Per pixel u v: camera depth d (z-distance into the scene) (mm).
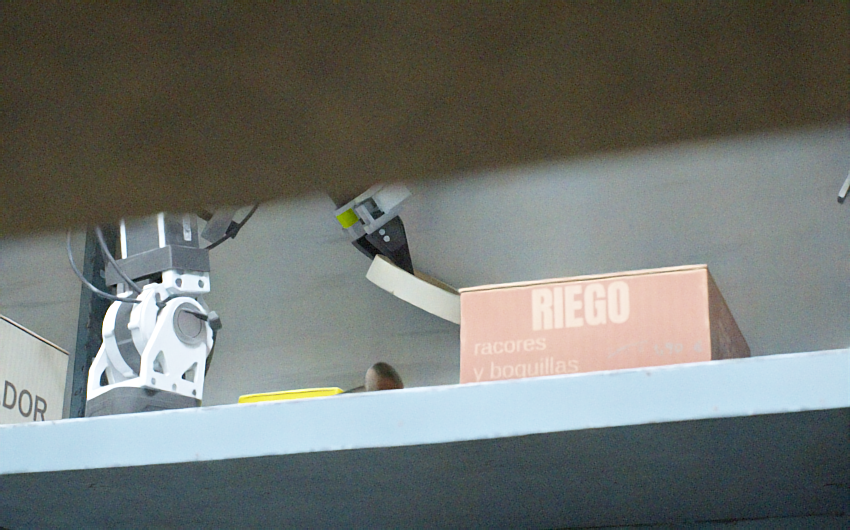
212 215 204
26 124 180
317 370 1680
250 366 1710
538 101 172
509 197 1666
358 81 168
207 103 174
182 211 203
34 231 211
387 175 192
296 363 1692
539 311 1085
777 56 162
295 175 192
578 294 1079
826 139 1562
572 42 160
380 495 1376
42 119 178
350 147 184
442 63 164
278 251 1746
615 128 178
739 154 1589
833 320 1500
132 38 160
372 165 189
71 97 173
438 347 1638
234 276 1755
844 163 1547
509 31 158
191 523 1508
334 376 1670
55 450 1142
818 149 1561
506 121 177
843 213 1531
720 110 174
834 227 1530
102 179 194
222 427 1100
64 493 1389
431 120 177
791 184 1560
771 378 974
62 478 1332
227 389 1711
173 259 1369
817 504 1385
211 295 1758
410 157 187
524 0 152
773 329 1518
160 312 1360
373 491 1361
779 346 1511
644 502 1387
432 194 1700
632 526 1480
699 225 1580
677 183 1603
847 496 1353
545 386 1025
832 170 1549
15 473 1151
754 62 163
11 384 1394
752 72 165
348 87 170
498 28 157
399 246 1570
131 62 165
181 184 195
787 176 1564
